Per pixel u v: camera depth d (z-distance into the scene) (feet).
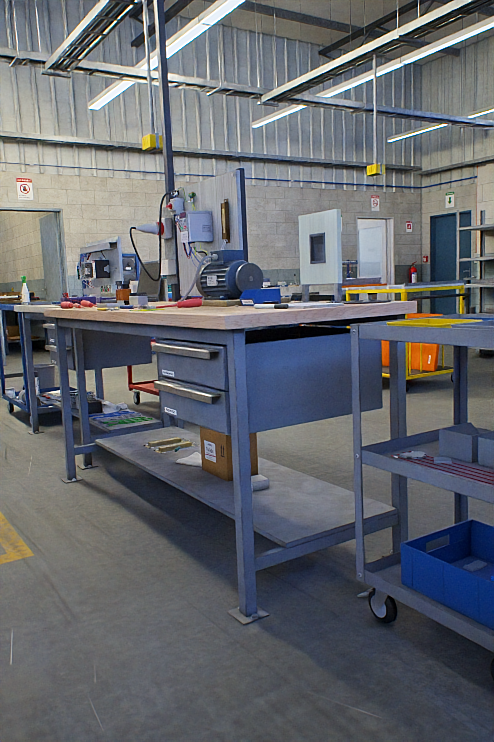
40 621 6.336
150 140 13.609
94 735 4.703
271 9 31.167
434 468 5.545
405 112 26.201
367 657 5.490
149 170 31.574
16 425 15.716
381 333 5.434
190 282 10.937
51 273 31.366
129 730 4.734
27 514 9.381
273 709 4.884
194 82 21.049
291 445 12.599
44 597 6.822
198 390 6.364
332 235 7.488
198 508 9.283
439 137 40.072
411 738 4.531
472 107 37.866
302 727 4.680
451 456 5.845
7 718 4.942
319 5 31.269
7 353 33.679
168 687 5.205
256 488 8.062
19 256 38.521
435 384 18.882
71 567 7.519
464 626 5.021
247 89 22.140
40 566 7.591
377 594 5.973
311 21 32.481
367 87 38.596
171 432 11.477
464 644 5.629
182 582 7.003
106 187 30.482
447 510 8.790
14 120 28.052
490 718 4.705
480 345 4.609
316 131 36.844
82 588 6.980
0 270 43.235
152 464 9.461
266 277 35.845
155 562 7.540
